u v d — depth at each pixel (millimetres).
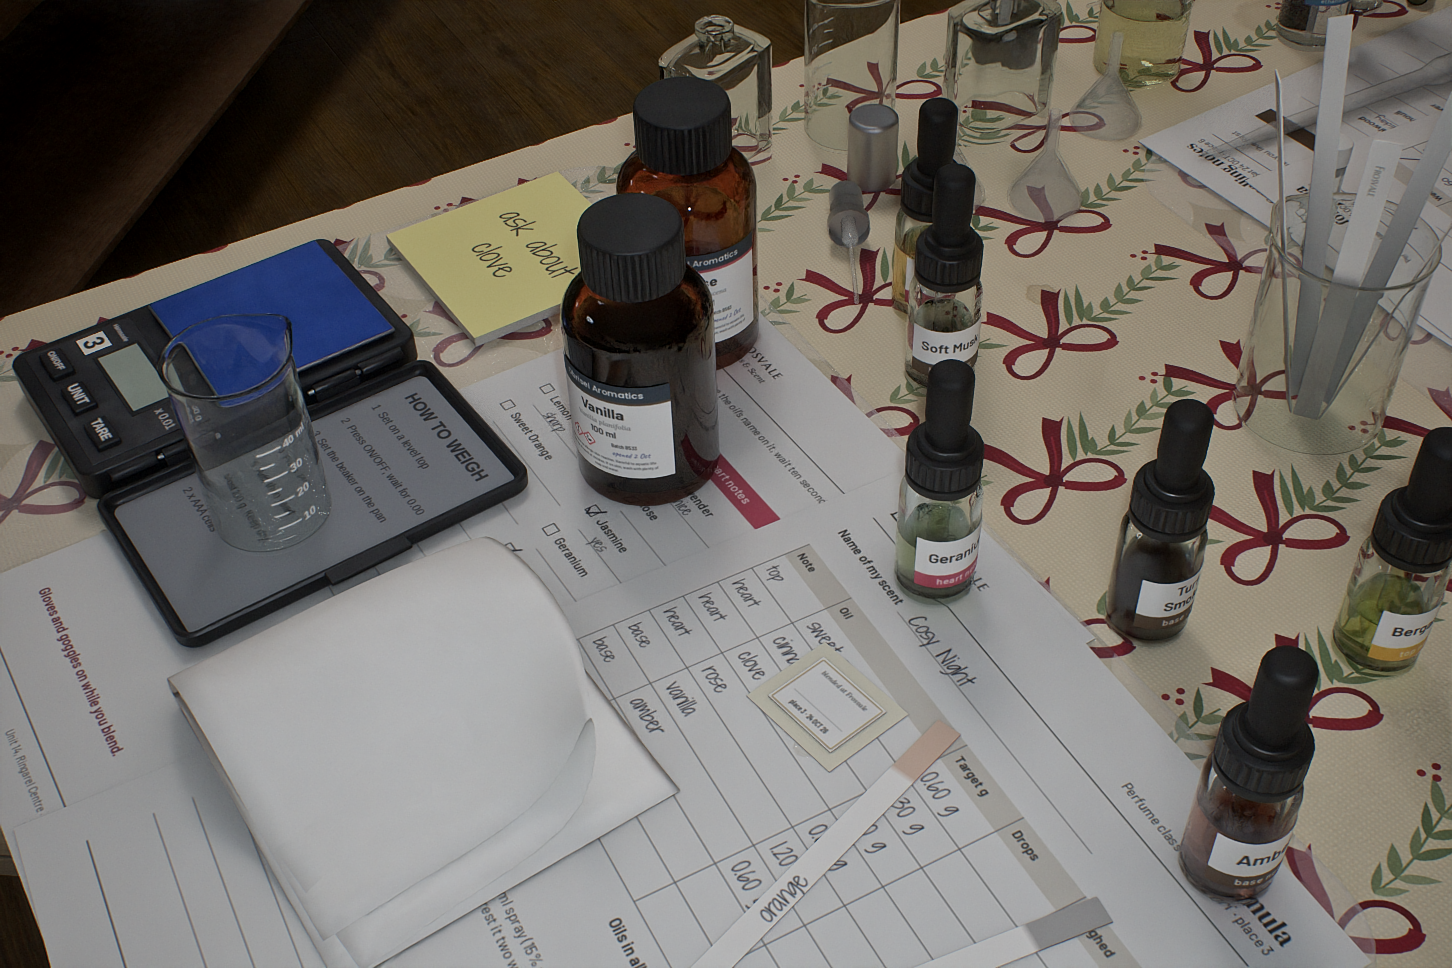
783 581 528
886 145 667
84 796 478
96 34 1929
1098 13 777
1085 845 458
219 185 1996
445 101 2116
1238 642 510
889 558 534
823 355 610
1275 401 587
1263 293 629
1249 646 509
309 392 582
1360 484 557
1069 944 437
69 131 1788
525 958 438
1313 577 528
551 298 627
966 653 506
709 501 555
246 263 657
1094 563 535
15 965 1273
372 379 592
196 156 2041
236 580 531
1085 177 685
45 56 1897
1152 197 674
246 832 467
